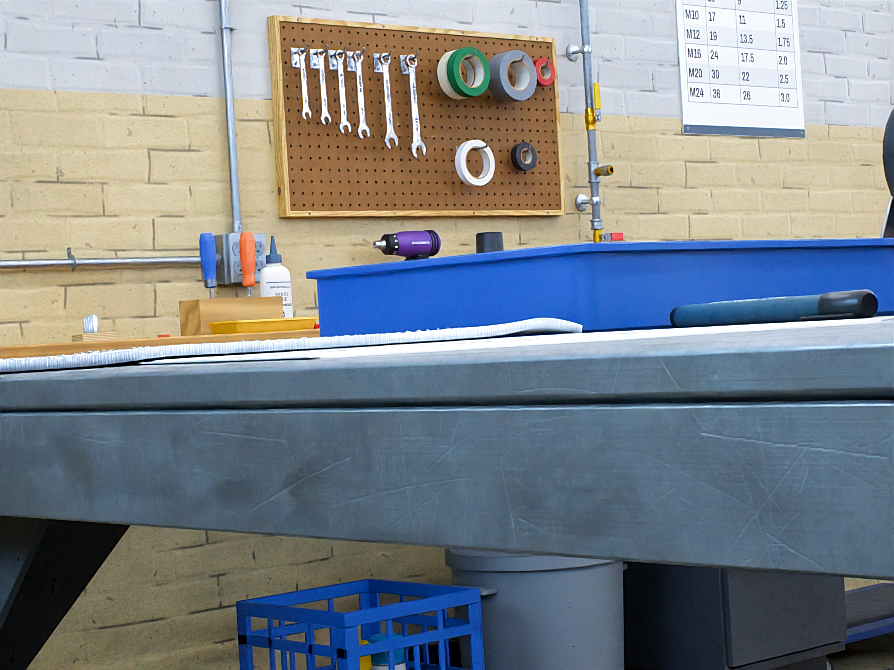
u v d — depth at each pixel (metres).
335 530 0.537
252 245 3.584
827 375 0.403
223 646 3.871
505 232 4.438
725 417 0.425
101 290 3.716
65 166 3.674
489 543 0.487
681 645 3.925
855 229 5.329
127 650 3.722
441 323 0.980
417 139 4.195
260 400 0.562
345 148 4.101
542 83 4.449
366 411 0.524
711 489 0.429
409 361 0.511
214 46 3.915
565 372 0.463
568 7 4.607
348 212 4.096
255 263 3.894
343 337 0.789
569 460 0.463
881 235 1.297
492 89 4.339
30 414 0.670
